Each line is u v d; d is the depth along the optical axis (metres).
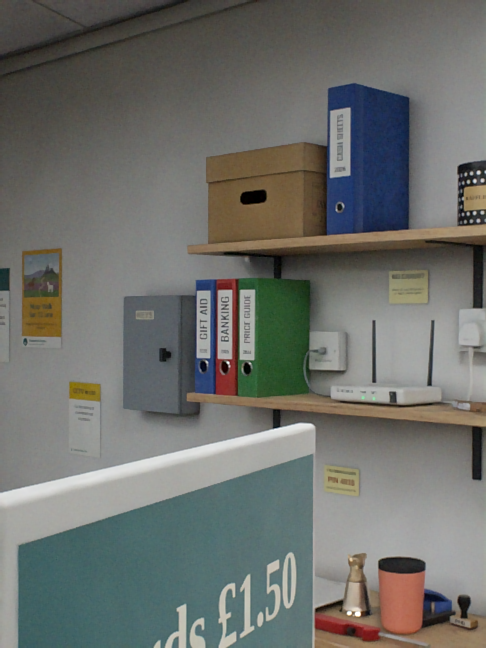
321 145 2.216
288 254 2.418
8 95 3.309
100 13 2.830
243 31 2.570
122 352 2.903
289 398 2.252
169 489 0.277
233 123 2.595
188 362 2.651
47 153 3.158
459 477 2.132
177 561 0.281
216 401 2.346
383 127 2.146
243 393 2.297
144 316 2.717
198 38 2.685
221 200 2.356
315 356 2.364
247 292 2.288
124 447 2.897
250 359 2.281
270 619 0.338
